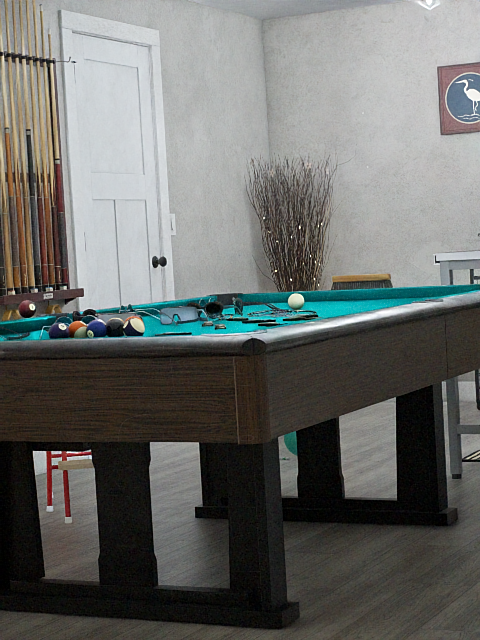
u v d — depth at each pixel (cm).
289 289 886.7
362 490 585.2
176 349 324.4
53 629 395.0
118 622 398.6
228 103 866.3
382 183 884.8
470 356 453.8
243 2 842.8
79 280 712.3
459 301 444.1
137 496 401.7
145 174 776.6
